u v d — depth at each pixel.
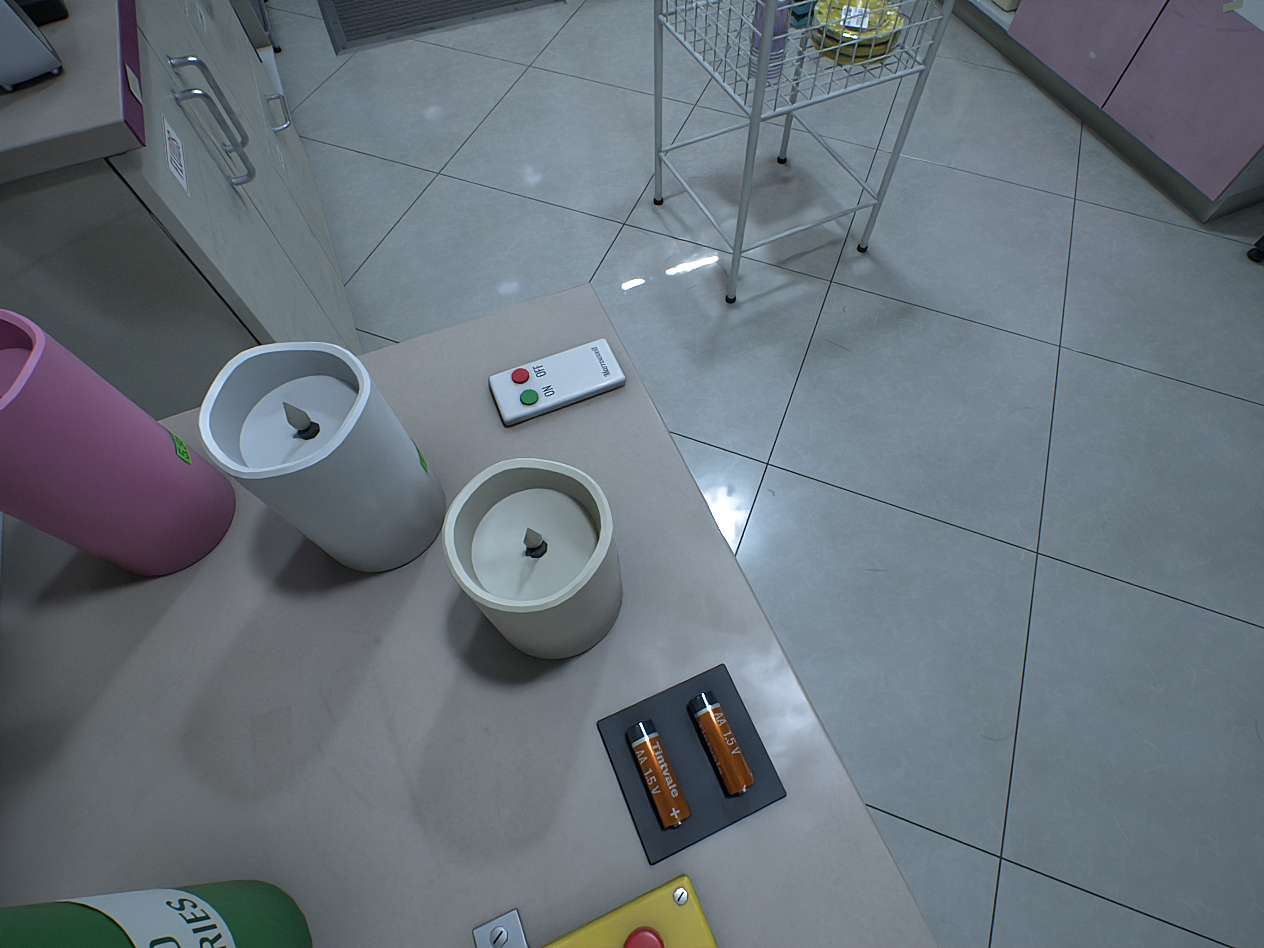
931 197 1.869
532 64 2.161
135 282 0.703
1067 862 1.083
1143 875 1.074
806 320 1.641
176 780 0.320
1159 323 1.653
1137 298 1.693
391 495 0.323
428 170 1.900
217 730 0.331
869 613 1.284
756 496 1.406
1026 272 1.732
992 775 1.146
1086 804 1.125
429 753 0.328
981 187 1.893
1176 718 1.194
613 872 0.304
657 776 0.308
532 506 0.314
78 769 0.321
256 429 0.303
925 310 1.662
